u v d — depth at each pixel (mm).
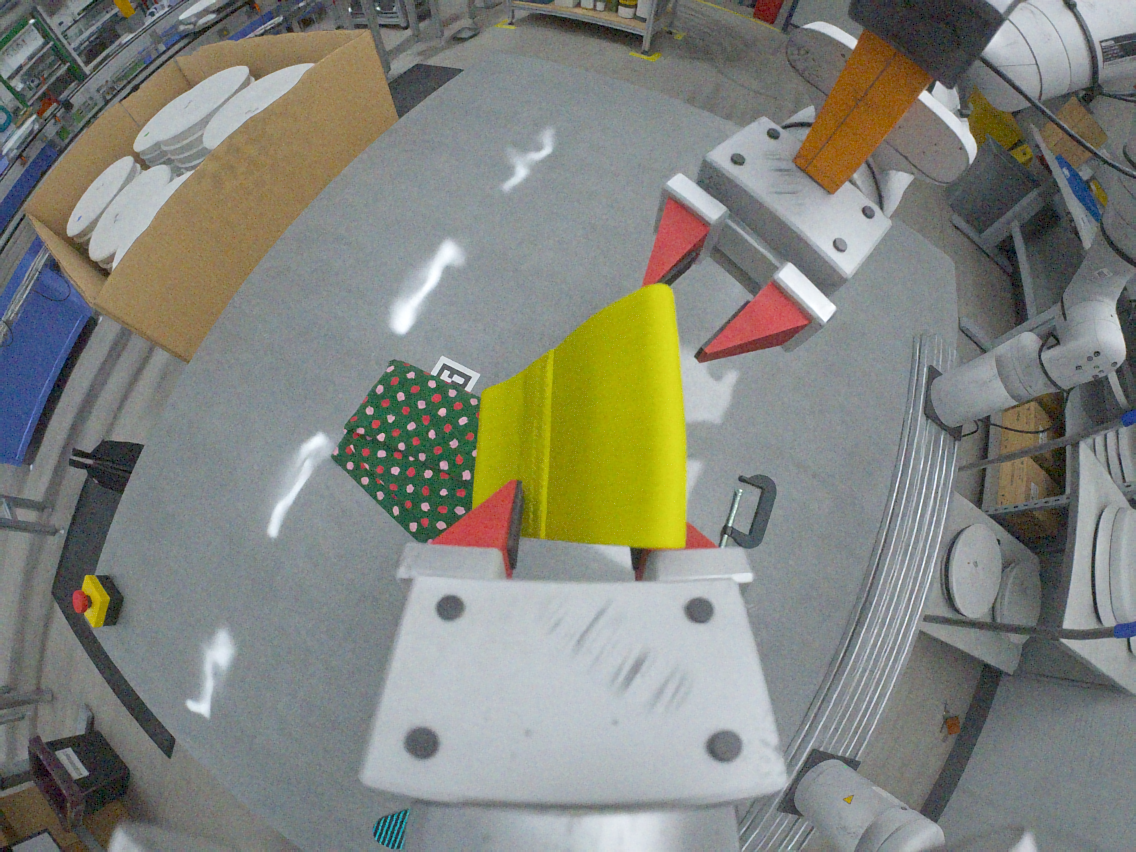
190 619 442
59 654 947
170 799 853
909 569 458
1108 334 207
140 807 800
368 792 399
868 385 573
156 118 750
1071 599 447
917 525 475
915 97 77
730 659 70
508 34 2054
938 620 804
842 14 1920
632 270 606
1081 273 224
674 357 102
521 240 615
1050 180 1060
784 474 531
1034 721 717
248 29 1832
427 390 511
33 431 1152
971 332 1494
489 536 118
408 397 507
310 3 1249
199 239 530
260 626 451
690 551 106
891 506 507
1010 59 94
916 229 1714
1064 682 652
